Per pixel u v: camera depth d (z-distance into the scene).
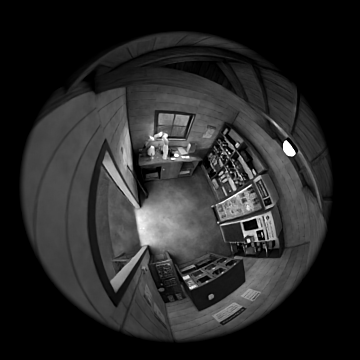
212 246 2.137
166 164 2.169
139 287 0.433
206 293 0.613
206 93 0.412
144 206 2.342
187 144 2.404
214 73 0.641
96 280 0.126
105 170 0.804
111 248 1.588
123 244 1.739
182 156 2.239
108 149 0.596
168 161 2.068
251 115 0.575
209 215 2.587
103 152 0.506
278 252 0.717
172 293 0.864
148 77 0.250
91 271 0.137
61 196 0.135
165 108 1.334
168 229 2.189
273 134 0.832
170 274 1.074
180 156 2.228
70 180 0.192
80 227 0.205
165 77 0.275
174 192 2.721
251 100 0.801
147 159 1.980
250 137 1.518
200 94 1.127
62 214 0.124
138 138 1.805
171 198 2.613
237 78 0.498
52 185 0.093
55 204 0.099
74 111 0.115
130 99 0.951
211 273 0.948
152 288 0.706
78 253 0.130
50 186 0.083
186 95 1.136
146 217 2.218
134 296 0.259
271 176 1.231
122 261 1.118
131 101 0.995
